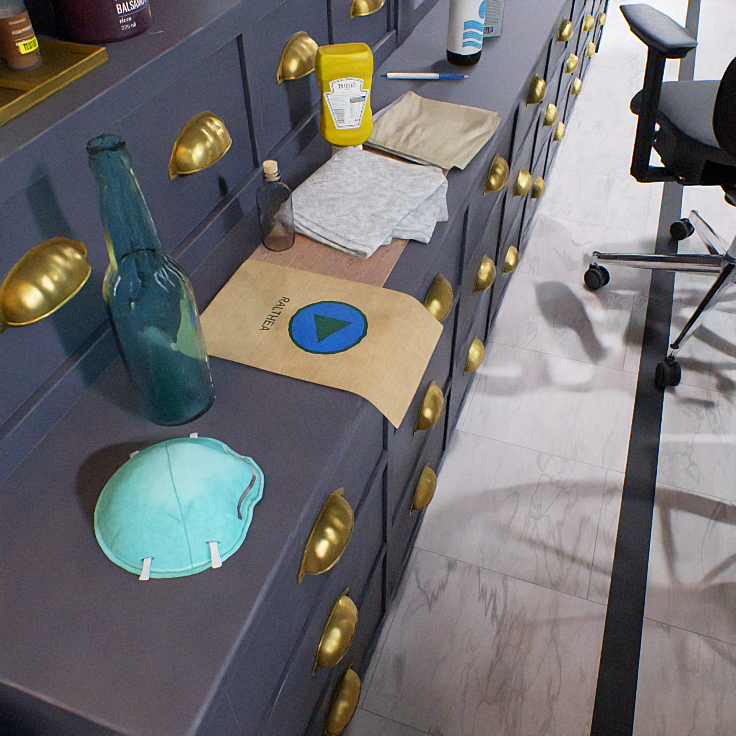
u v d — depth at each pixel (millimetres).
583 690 1222
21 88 592
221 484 546
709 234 1990
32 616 505
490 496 1517
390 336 714
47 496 580
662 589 1355
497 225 1475
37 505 574
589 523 1464
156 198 718
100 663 480
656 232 2232
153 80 654
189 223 786
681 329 1897
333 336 713
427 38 1319
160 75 662
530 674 1243
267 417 639
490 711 1199
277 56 889
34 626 499
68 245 603
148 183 699
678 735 1168
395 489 1073
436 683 1234
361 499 871
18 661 482
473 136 999
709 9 3731
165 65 666
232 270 802
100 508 563
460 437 1637
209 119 760
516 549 1423
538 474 1557
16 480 592
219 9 745
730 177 1642
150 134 684
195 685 468
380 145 982
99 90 598
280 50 893
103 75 622
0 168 513
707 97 1678
